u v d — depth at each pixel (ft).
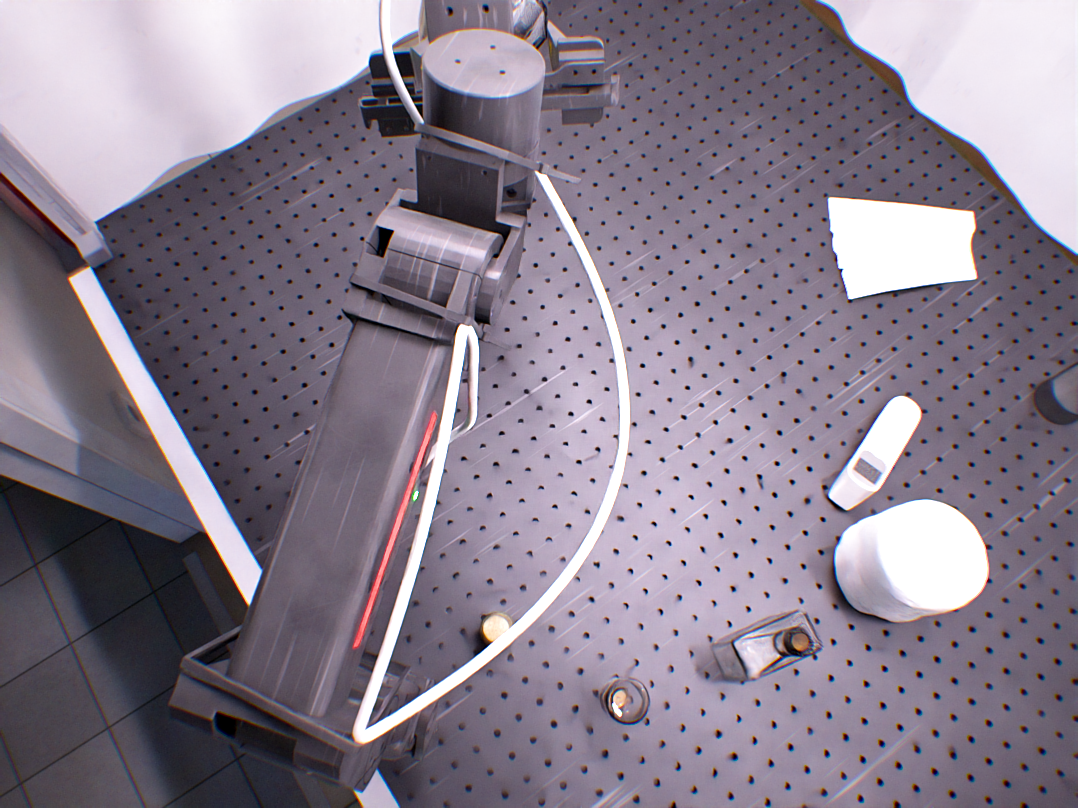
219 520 2.764
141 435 4.956
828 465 2.814
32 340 4.100
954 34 2.990
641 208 3.176
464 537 2.732
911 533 2.246
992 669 2.577
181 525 5.419
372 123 3.322
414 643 2.614
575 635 2.621
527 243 3.123
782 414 2.880
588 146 3.281
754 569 2.692
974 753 2.490
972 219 3.154
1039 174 3.043
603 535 2.733
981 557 2.235
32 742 5.201
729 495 2.779
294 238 3.135
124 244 3.130
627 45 3.460
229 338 2.989
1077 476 2.797
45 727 5.233
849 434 2.853
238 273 3.083
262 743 1.332
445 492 2.786
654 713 2.538
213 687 1.156
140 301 3.044
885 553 2.266
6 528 5.692
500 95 1.231
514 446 2.842
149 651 5.402
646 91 3.374
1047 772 2.469
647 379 2.928
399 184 3.218
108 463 4.129
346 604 1.188
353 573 1.197
